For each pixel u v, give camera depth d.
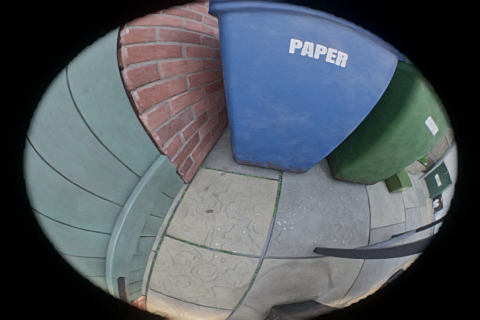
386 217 0.401
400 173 0.569
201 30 0.146
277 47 0.136
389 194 0.520
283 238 0.415
